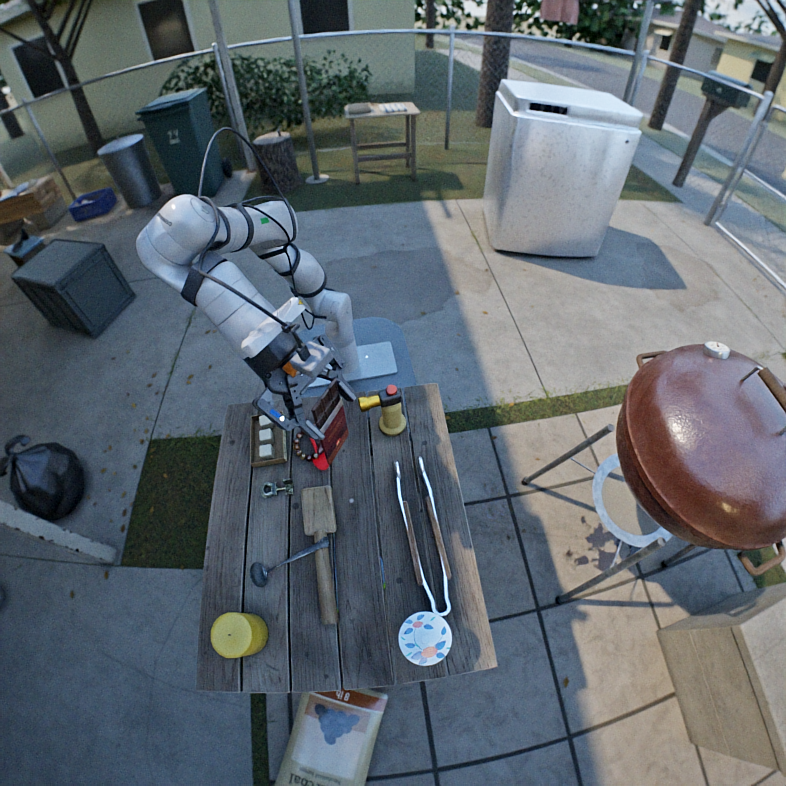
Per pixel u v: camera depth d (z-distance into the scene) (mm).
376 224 2525
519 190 1931
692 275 2216
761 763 430
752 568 493
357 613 537
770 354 1725
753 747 466
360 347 1345
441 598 556
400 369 1290
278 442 751
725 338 1810
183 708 753
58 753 569
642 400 659
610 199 1916
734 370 602
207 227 373
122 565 1026
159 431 1411
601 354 1728
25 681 687
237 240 486
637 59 2492
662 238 2532
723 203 2525
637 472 633
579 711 780
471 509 1240
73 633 836
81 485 1169
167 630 905
